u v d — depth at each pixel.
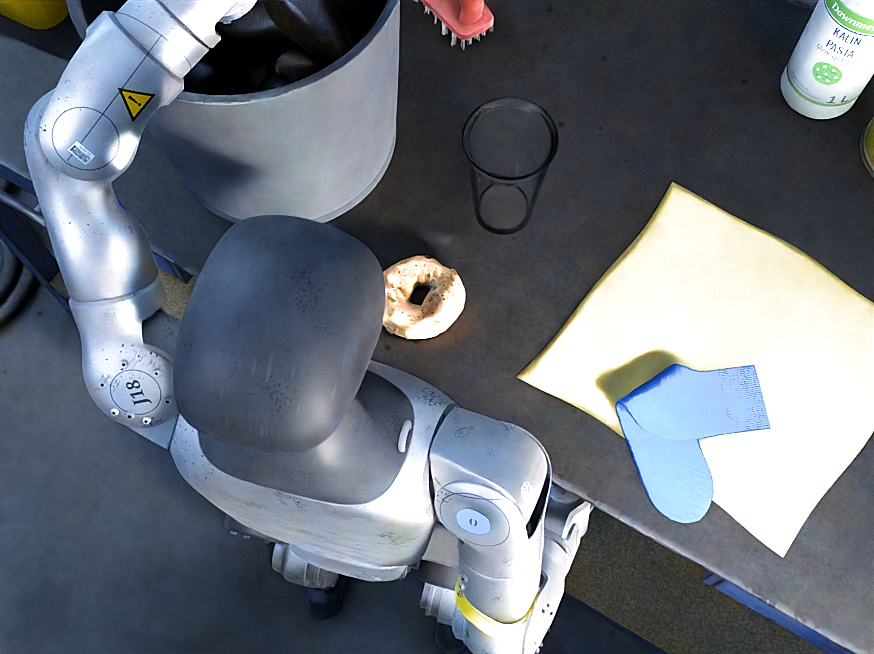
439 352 0.997
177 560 1.798
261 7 0.955
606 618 1.590
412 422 0.711
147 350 0.711
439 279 1.002
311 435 0.551
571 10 1.151
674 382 0.968
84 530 1.821
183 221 1.057
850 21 0.945
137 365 0.710
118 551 1.806
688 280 1.020
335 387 0.548
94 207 0.679
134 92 0.647
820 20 0.981
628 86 1.110
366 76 0.864
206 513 1.829
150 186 1.074
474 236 1.044
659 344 0.995
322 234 0.572
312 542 0.861
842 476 0.943
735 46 1.128
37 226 2.056
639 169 1.071
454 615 0.849
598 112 1.098
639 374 0.984
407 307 0.985
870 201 1.052
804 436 0.957
